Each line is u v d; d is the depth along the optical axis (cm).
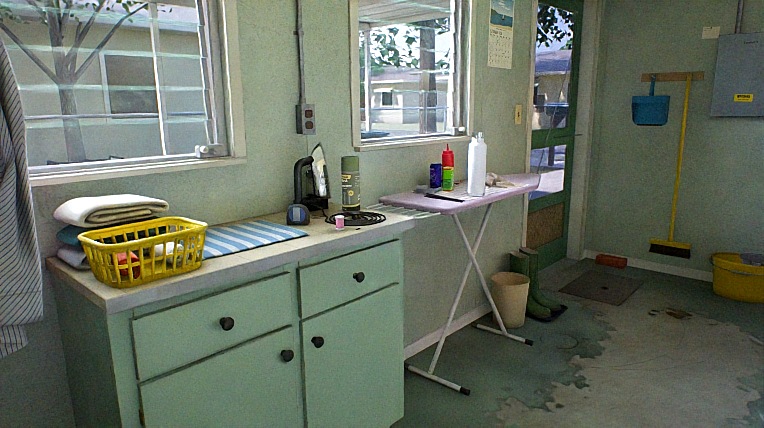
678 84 358.2
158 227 134.7
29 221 94.9
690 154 360.3
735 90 326.6
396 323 180.9
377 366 176.4
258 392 140.0
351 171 181.8
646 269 392.7
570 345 272.0
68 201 129.8
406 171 240.2
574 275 381.0
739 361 253.3
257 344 137.5
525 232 336.8
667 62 360.6
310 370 153.3
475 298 303.4
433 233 263.0
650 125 372.0
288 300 143.3
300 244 144.3
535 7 305.5
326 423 161.6
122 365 113.3
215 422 131.1
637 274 381.7
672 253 372.5
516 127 311.1
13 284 94.3
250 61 172.0
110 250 107.2
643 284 360.8
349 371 166.2
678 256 371.7
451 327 286.1
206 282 120.5
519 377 241.0
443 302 278.7
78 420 142.2
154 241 113.1
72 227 128.5
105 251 107.6
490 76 281.9
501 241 317.0
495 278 304.2
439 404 220.1
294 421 151.3
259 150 179.5
